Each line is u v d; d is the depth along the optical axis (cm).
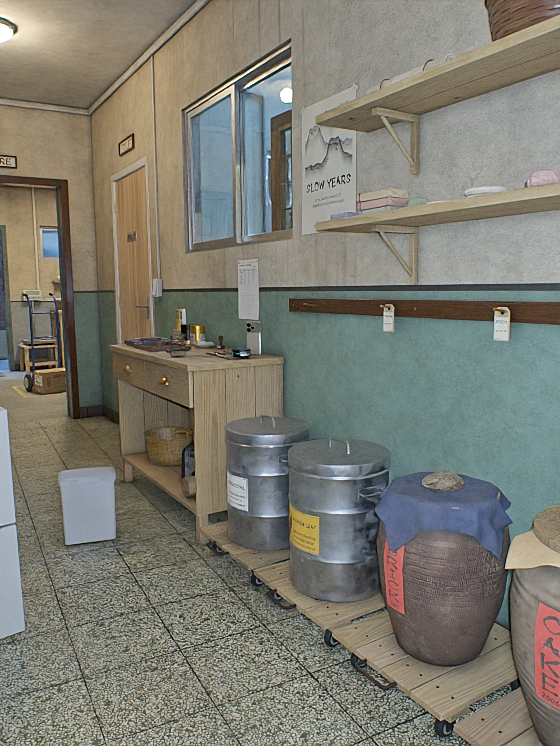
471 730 135.7
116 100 454.2
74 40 369.6
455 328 190.2
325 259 245.7
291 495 202.1
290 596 198.5
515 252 169.2
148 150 404.8
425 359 202.4
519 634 125.4
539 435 167.2
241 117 308.7
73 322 527.6
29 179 495.5
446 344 193.9
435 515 149.9
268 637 195.7
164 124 377.7
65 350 541.1
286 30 255.7
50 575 239.6
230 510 241.4
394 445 219.0
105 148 486.5
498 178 171.8
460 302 185.4
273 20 263.6
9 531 193.0
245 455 231.2
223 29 302.9
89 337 537.5
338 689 169.2
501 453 178.8
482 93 172.6
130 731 153.0
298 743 148.6
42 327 885.2
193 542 271.1
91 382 542.9
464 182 182.4
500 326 170.3
